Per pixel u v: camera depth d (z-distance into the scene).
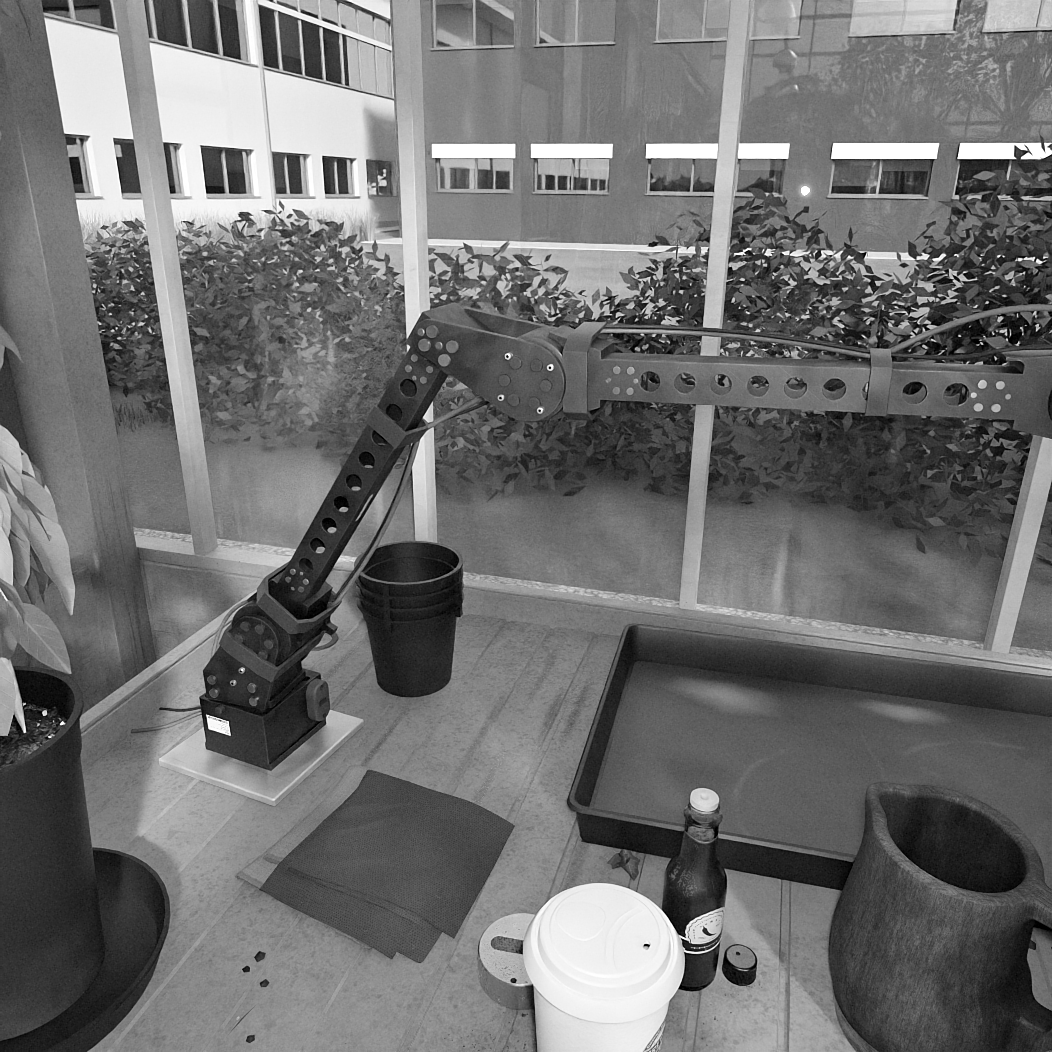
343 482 0.774
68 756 0.587
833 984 0.629
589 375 0.670
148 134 1.766
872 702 1.035
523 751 0.943
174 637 2.215
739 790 0.879
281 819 0.836
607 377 0.666
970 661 1.064
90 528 2.077
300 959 0.684
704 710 1.015
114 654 2.208
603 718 0.931
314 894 0.731
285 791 0.864
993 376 0.583
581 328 0.684
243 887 0.758
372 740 0.958
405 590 0.970
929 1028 0.554
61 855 0.597
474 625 1.215
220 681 0.877
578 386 0.658
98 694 2.207
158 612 2.199
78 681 2.136
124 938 0.697
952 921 0.534
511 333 0.729
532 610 1.216
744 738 0.964
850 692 1.056
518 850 0.801
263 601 0.831
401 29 1.544
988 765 0.923
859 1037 0.602
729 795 0.872
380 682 1.050
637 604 1.183
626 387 0.664
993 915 0.527
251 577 2.078
